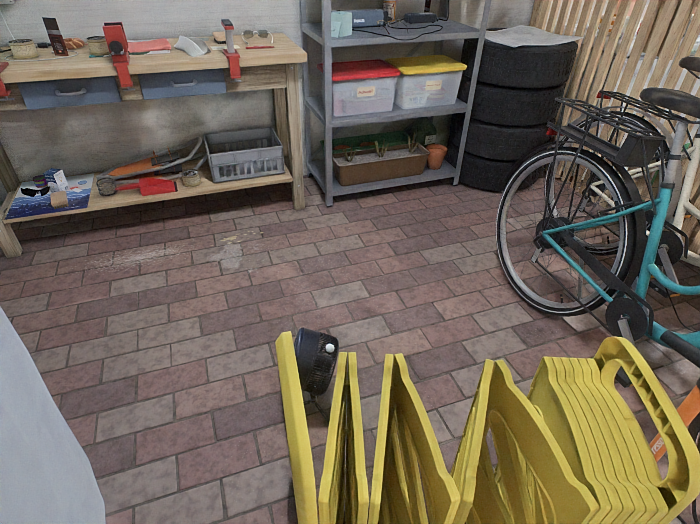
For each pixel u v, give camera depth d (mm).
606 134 2541
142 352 1759
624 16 2313
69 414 1535
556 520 742
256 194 2786
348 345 1810
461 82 2686
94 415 1534
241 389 1629
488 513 998
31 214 2157
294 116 2307
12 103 1864
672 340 1017
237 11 2322
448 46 2836
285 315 1940
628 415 769
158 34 2263
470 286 2116
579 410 775
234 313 1942
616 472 700
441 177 2841
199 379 1661
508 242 2419
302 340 1429
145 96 2003
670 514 651
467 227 2529
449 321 1928
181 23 2273
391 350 1790
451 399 1611
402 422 894
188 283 2096
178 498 1319
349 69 2408
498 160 2754
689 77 2068
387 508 1136
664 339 1032
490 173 2781
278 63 2059
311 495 635
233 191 2812
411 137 2920
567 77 2531
